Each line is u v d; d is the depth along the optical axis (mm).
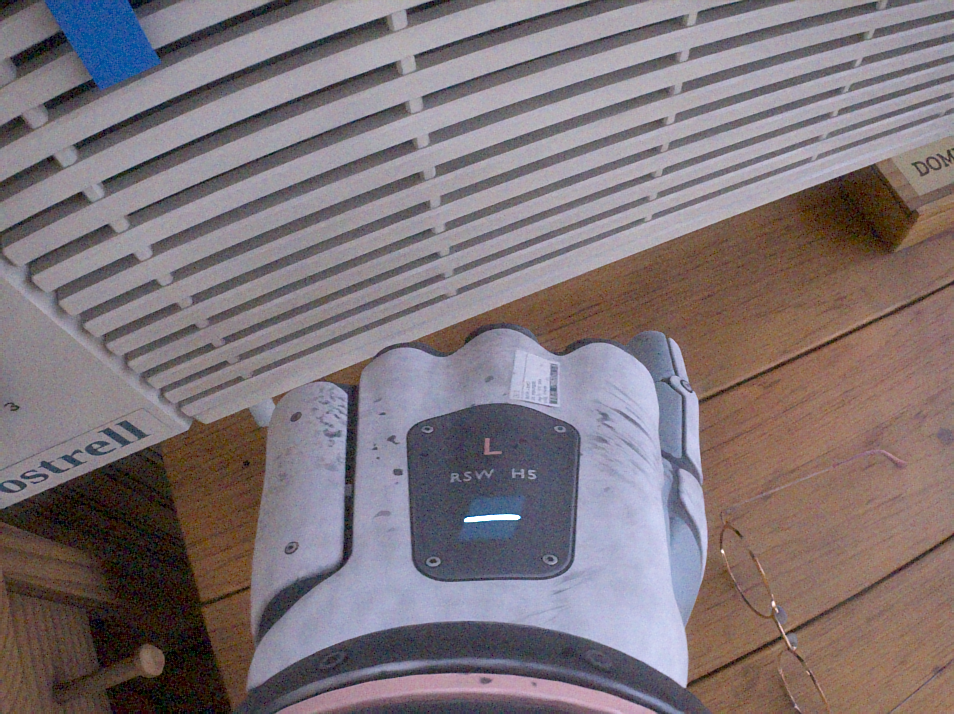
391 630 65
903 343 437
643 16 158
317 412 135
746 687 367
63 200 151
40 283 156
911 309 446
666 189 238
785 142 233
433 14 140
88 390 202
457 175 186
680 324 454
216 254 182
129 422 227
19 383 184
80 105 123
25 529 572
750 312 454
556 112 178
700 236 478
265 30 126
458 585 97
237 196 161
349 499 118
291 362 238
